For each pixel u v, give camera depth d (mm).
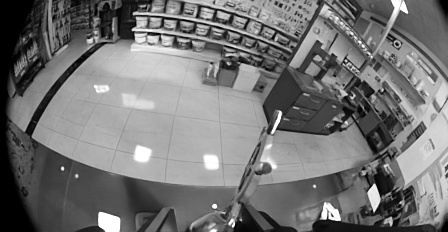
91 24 2354
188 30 2380
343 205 449
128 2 1867
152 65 2212
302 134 2371
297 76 1725
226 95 2337
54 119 789
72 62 1438
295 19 4159
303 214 386
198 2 1947
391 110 2918
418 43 1411
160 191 307
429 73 1237
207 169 1413
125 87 1676
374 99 3498
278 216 363
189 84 2205
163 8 1965
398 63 2381
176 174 1254
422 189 541
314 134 2513
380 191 596
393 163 1035
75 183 185
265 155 65
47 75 914
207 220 66
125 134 1277
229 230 60
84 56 1678
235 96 2403
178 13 2124
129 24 2274
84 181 209
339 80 2200
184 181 1239
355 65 1943
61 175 162
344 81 2226
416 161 808
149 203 273
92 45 1983
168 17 2209
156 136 1431
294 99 1687
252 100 2498
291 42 2875
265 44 2778
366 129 3494
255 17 2397
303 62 1816
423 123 1607
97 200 203
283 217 364
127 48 2322
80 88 1279
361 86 4020
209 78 2290
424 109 1587
